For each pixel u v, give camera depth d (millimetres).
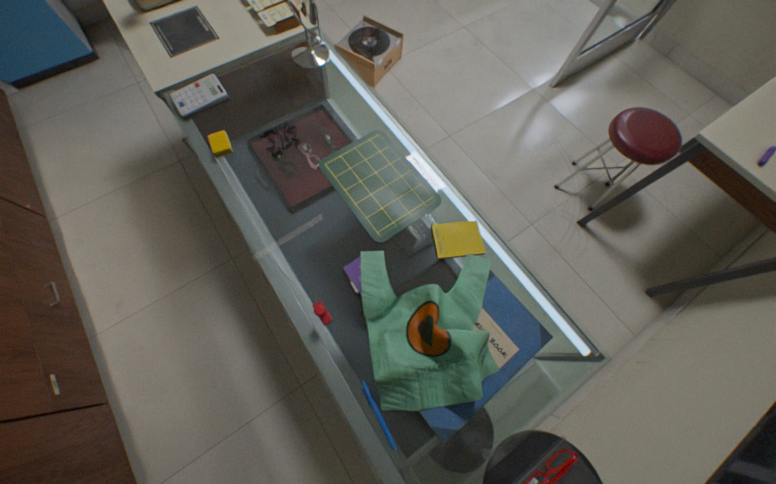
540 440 737
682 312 1509
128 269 1638
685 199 1879
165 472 1322
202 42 969
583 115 2102
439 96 2133
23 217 1491
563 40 2370
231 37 981
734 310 1262
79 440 1125
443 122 2050
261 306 1585
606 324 1594
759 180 1028
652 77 2249
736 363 1007
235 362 1486
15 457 924
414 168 815
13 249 1336
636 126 1432
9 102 2023
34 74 2052
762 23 1877
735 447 748
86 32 2255
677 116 2119
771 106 1146
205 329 1537
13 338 1119
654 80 2238
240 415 1406
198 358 1488
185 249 1686
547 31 2403
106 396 1340
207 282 1623
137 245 1688
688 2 2088
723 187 1148
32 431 1004
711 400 940
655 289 1598
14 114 1989
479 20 2430
